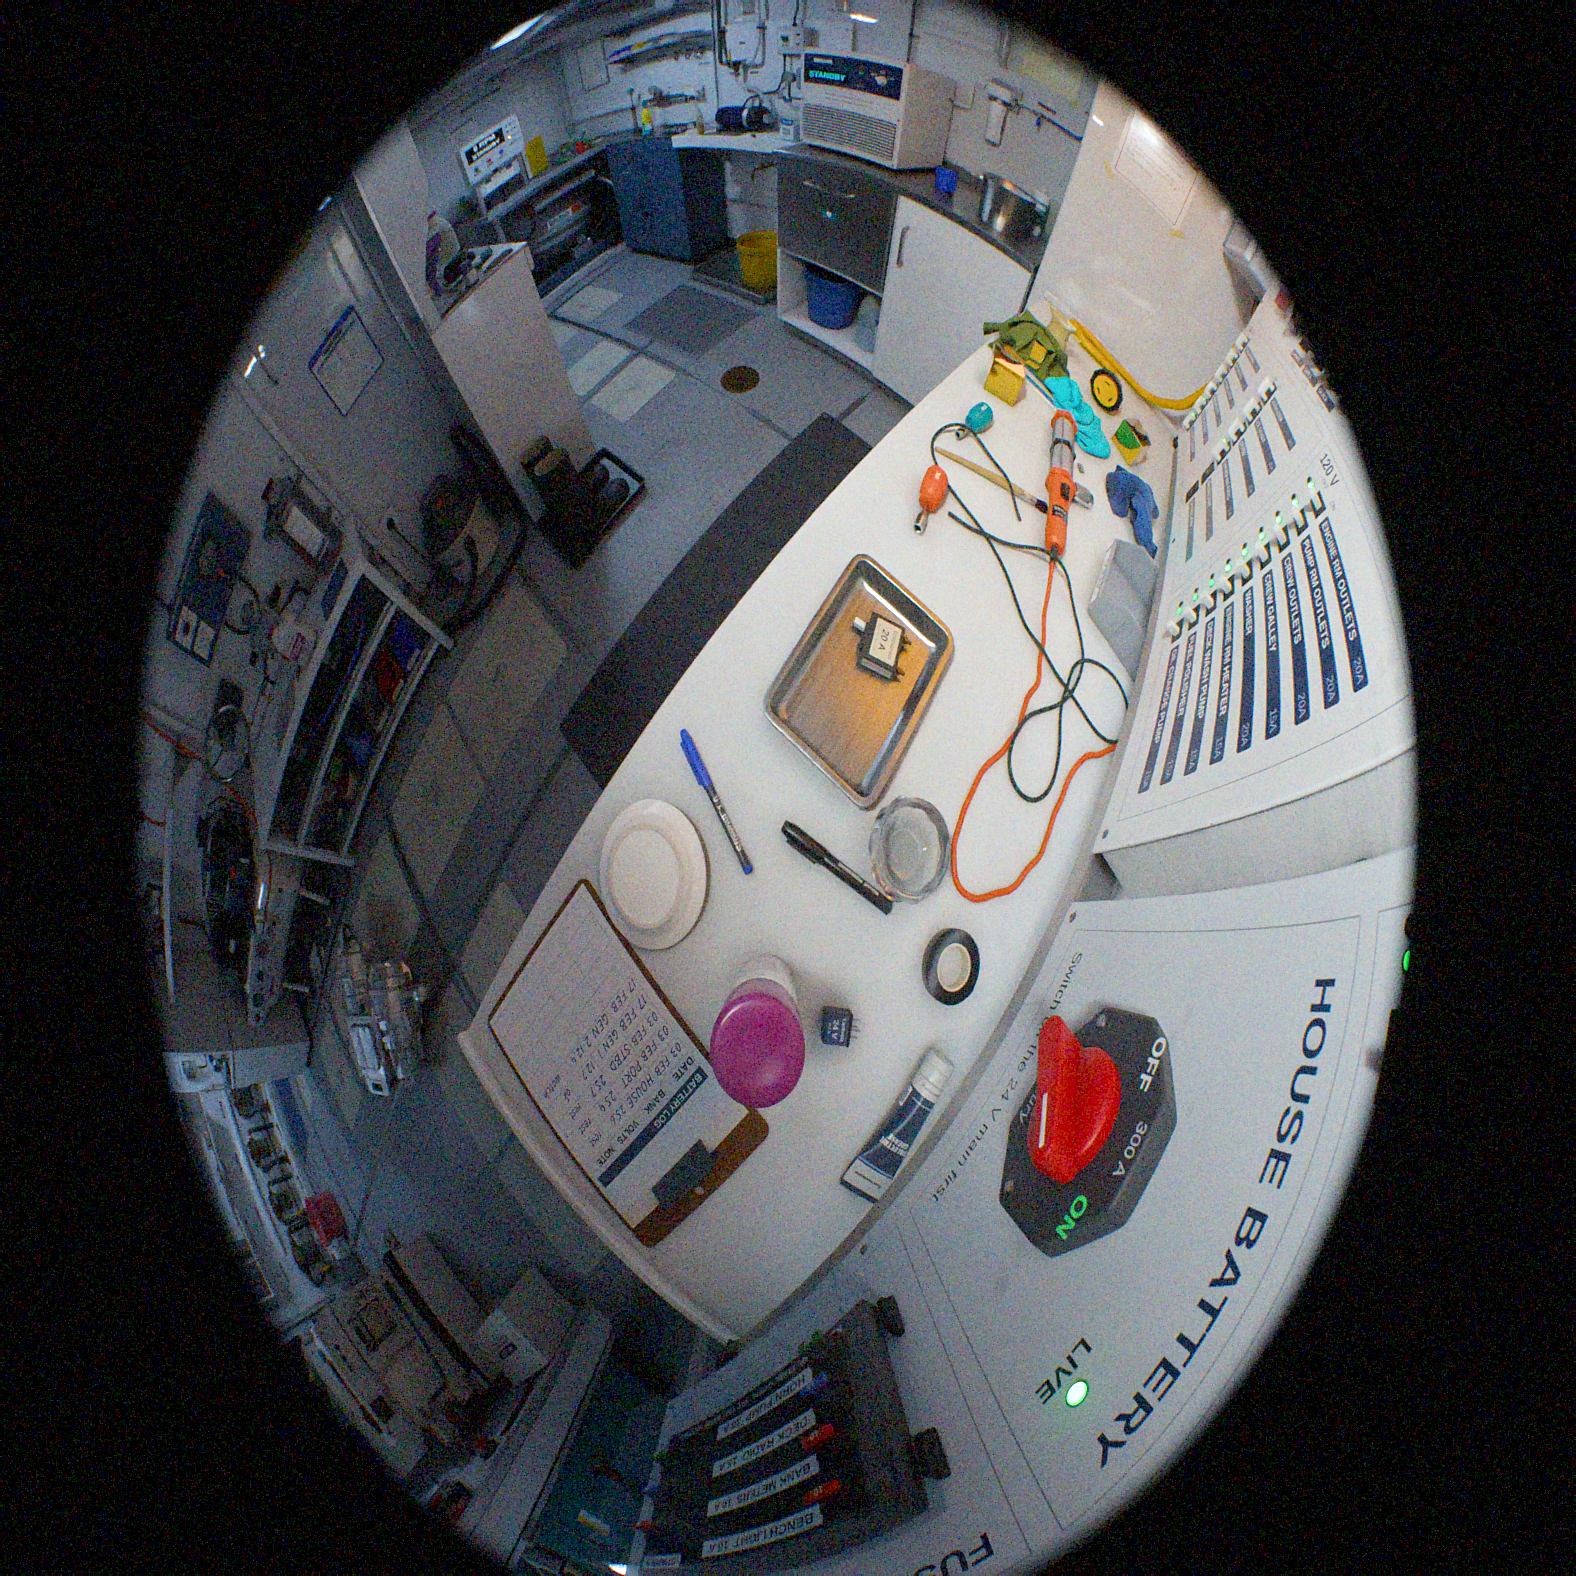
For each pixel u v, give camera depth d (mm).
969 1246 172
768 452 1544
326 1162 1078
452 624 1370
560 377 1128
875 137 629
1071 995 233
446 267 597
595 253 1778
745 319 1693
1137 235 283
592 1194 427
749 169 1235
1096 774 491
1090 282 532
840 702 500
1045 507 534
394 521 1127
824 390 1600
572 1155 431
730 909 475
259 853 776
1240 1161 53
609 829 472
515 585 1483
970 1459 62
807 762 495
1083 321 650
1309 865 85
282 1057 905
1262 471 131
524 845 1349
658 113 940
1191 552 279
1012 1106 224
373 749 1300
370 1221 1057
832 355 1641
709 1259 416
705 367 1633
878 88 427
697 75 656
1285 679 106
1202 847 179
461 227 1011
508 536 1523
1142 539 517
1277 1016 65
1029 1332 98
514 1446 351
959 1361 114
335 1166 1085
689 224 1517
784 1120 443
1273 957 79
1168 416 608
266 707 780
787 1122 443
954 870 471
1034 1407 63
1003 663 511
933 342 1183
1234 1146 60
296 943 1219
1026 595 525
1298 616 92
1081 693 507
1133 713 327
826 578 525
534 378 1039
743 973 379
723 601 1447
